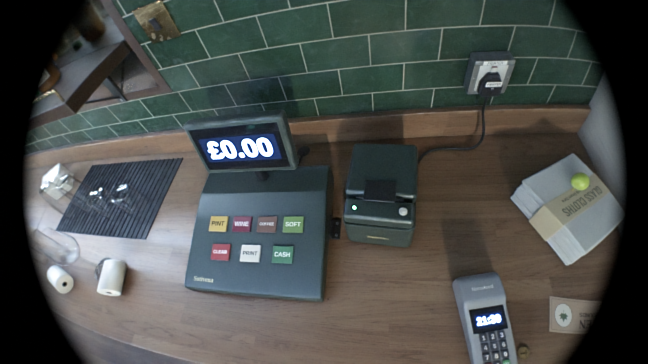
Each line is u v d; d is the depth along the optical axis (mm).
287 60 596
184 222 718
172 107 747
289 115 737
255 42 565
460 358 430
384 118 688
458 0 449
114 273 607
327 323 509
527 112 615
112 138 887
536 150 638
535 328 426
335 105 693
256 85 662
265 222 585
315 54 578
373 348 469
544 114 611
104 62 523
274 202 603
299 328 513
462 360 427
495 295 432
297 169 638
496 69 514
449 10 467
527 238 522
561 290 450
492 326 420
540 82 561
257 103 711
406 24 502
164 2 493
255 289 542
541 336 416
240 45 573
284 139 506
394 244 554
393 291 520
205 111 752
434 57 553
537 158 624
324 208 574
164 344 534
